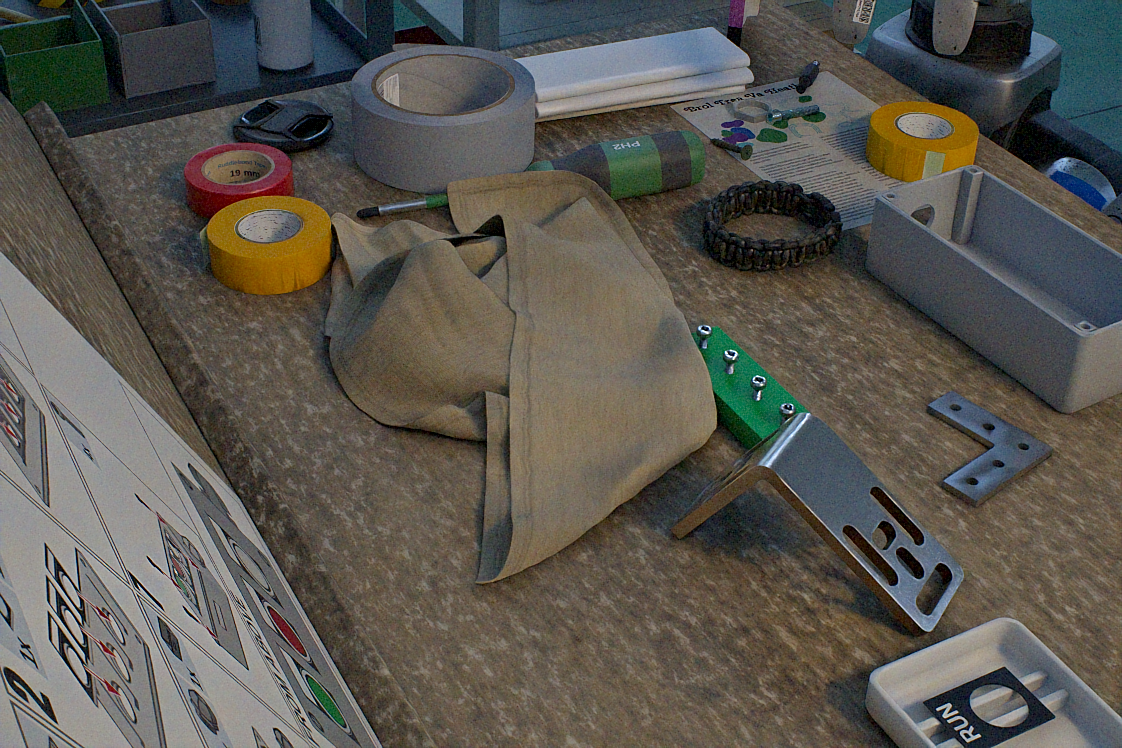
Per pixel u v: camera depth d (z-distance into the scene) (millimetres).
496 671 643
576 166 931
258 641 507
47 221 744
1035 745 614
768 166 989
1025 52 1218
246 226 883
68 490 418
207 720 384
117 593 390
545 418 755
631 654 653
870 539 668
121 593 394
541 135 1015
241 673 453
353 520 715
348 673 602
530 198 932
